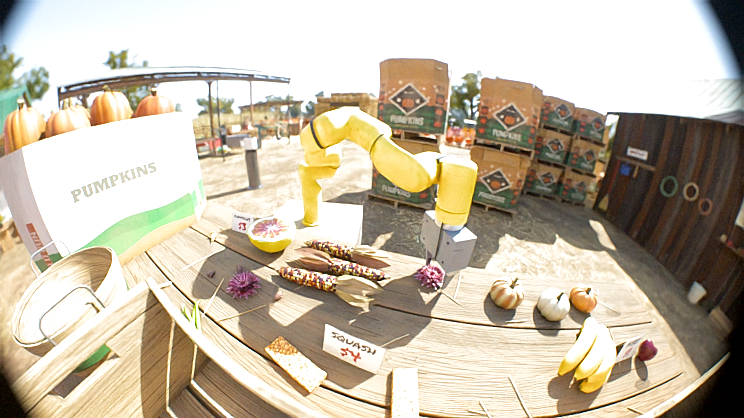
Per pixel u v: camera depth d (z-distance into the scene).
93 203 0.266
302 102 12.331
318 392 0.227
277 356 0.266
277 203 2.895
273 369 0.252
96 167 0.266
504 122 2.370
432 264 0.543
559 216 2.848
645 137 1.522
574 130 3.032
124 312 0.110
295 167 4.917
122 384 0.075
